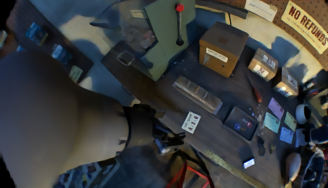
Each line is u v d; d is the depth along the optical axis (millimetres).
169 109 425
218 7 357
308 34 111
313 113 196
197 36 548
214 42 321
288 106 289
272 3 169
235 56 286
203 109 395
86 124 78
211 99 368
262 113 325
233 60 306
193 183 958
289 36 212
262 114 324
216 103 359
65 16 293
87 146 74
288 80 262
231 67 341
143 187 1036
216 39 324
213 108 365
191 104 413
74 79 565
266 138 284
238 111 354
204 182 935
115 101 139
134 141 145
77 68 550
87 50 561
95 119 89
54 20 245
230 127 334
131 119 145
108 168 1018
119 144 112
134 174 1130
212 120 372
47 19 201
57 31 297
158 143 177
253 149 287
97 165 826
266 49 373
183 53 518
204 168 1009
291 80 256
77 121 55
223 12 395
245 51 446
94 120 88
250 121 327
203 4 392
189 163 1073
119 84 1012
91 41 549
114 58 642
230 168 285
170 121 406
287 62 304
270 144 268
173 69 493
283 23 191
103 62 664
